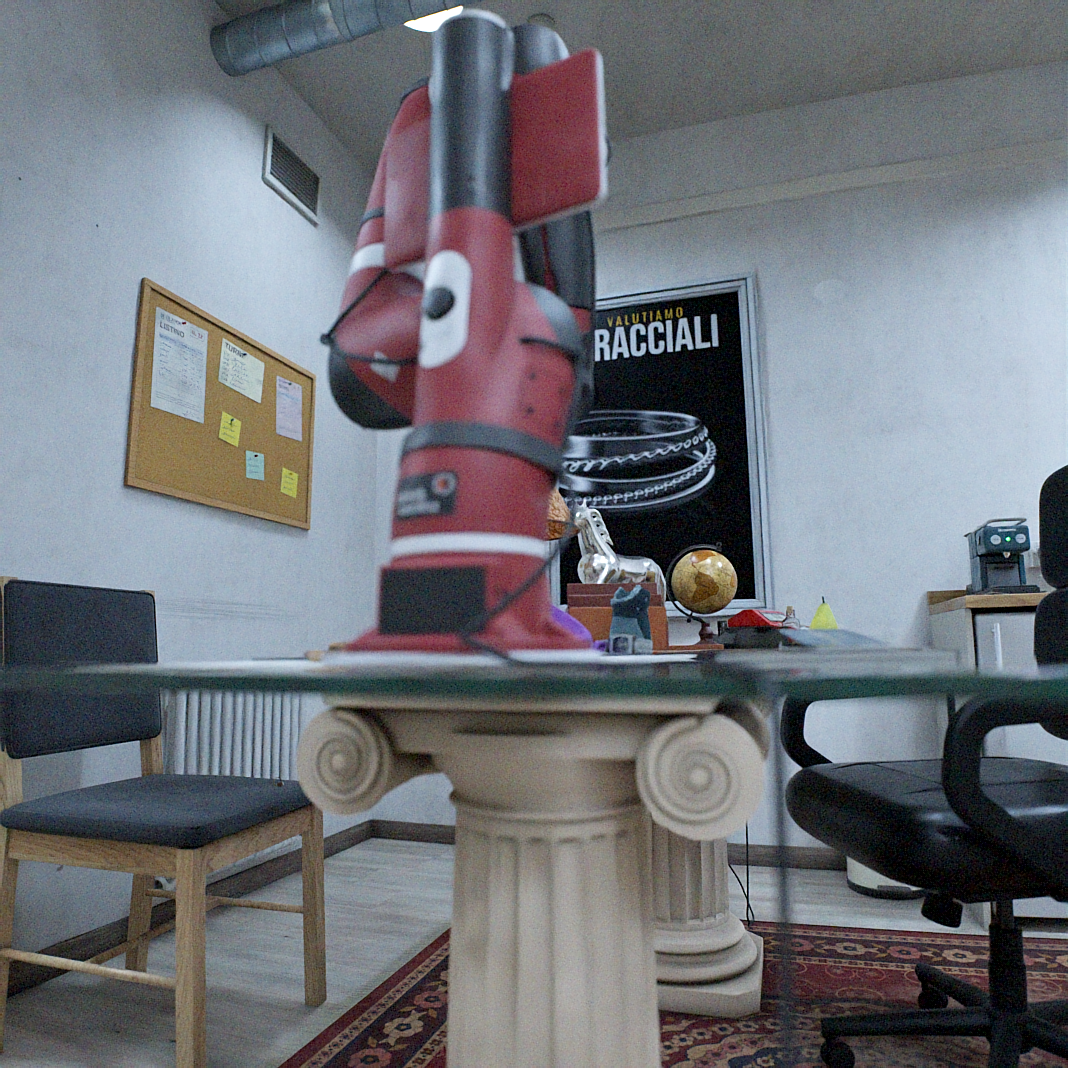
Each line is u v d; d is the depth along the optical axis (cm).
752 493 275.4
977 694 35.3
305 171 286.1
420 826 299.1
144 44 209.1
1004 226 261.9
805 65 270.5
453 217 65.9
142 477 203.2
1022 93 265.6
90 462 188.3
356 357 71.3
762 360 283.1
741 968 157.9
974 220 265.5
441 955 184.0
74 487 183.3
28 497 171.0
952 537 254.3
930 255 268.8
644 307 299.9
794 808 136.1
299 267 280.6
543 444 62.7
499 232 66.6
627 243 307.0
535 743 71.8
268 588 254.3
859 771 132.2
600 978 73.5
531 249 86.6
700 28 254.1
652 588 140.5
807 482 272.0
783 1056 33.0
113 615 167.0
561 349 66.1
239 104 249.9
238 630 238.7
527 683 42.4
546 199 67.8
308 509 276.3
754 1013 151.0
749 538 275.0
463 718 75.7
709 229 296.7
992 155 263.7
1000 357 256.8
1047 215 257.7
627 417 295.9
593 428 299.7
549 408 64.1
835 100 287.7
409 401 77.4
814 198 285.1
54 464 178.1
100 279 193.2
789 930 33.7
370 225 86.9
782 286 284.5
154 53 212.8
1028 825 100.6
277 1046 140.0
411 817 302.1
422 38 257.8
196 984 121.4
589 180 65.8
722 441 282.9
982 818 95.7
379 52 263.7
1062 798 105.5
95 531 188.7
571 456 301.0
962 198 267.8
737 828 65.0
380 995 161.6
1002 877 99.0
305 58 265.3
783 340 281.7
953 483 256.4
